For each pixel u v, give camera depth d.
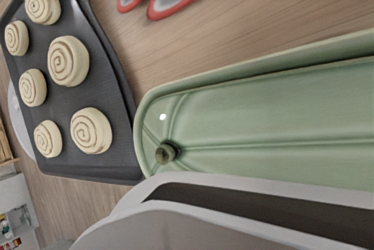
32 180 2.913
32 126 0.514
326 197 0.055
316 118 0.114
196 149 0.127
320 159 0.116
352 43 0.115
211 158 0.126
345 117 0.113
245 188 0.056
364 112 0.112
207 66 0.168
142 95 0.222
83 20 0.256
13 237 3.015
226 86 0.125
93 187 1.724
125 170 0.288
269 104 0.117
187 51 0.172
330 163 0.116
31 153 0.974
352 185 0.119
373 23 0.151
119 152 0.288
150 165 0.175
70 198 2.121
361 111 0.113
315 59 0.119
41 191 2.742
